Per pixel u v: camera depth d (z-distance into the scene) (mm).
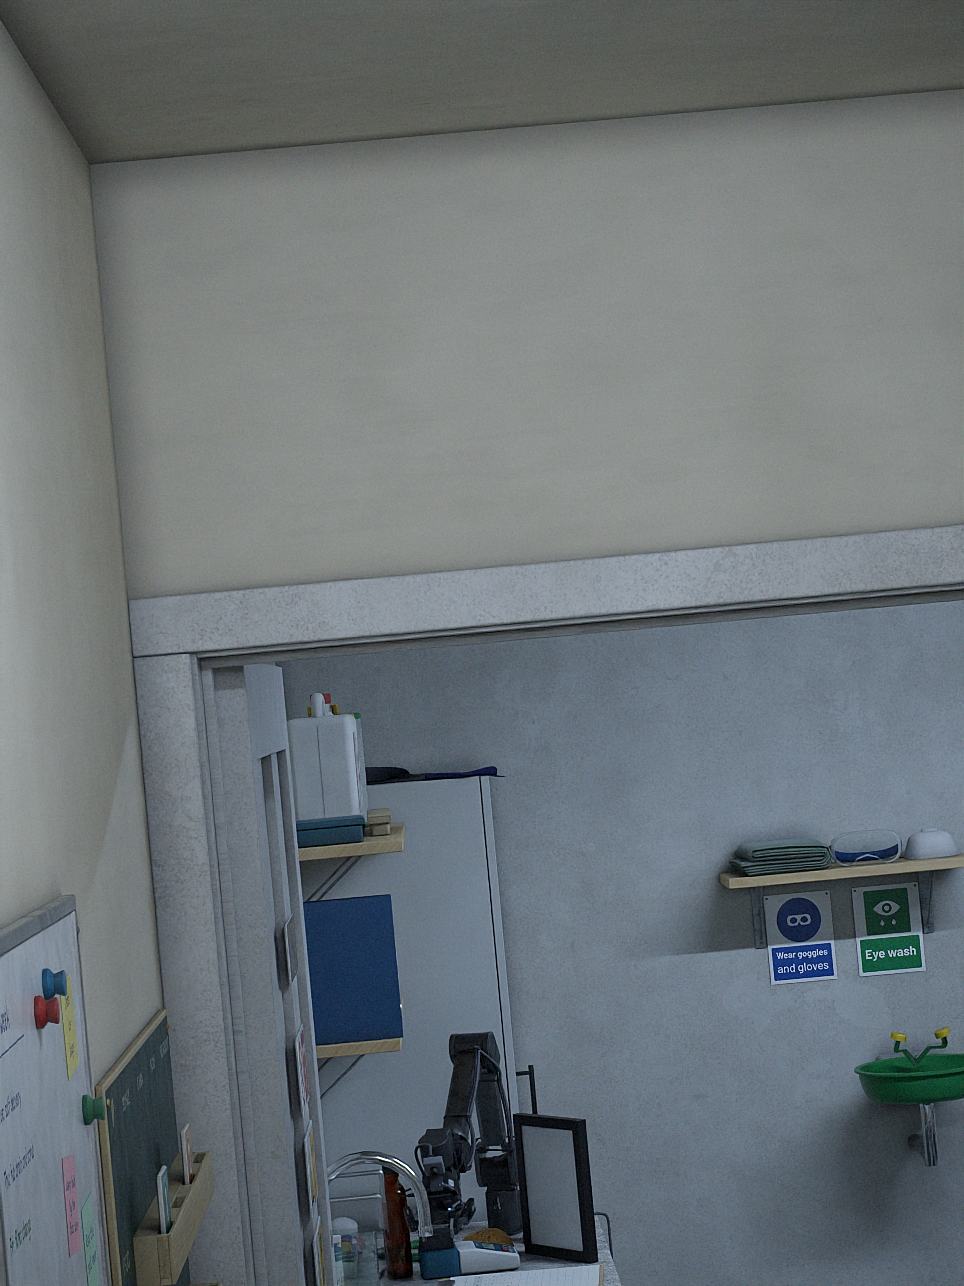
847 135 3500
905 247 3499
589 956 6997
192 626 3462
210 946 3456
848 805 7014
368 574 3481
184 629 3461
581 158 3493
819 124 3499
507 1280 5750
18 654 2467
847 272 3497
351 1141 6485
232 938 3519
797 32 3108
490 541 3484
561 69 3186
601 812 7003
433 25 2923
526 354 3488
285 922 4057
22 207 2779
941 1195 7004
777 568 3476
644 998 6998
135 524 3476
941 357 3498
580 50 3099
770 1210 6996
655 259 3493
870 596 3493
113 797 3113
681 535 3489
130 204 3482
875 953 7007
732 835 7008
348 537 3481
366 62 3064
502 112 3393
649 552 3488
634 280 3492
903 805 7017
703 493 3490
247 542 3478
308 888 6492
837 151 3499
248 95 3174
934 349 3498
